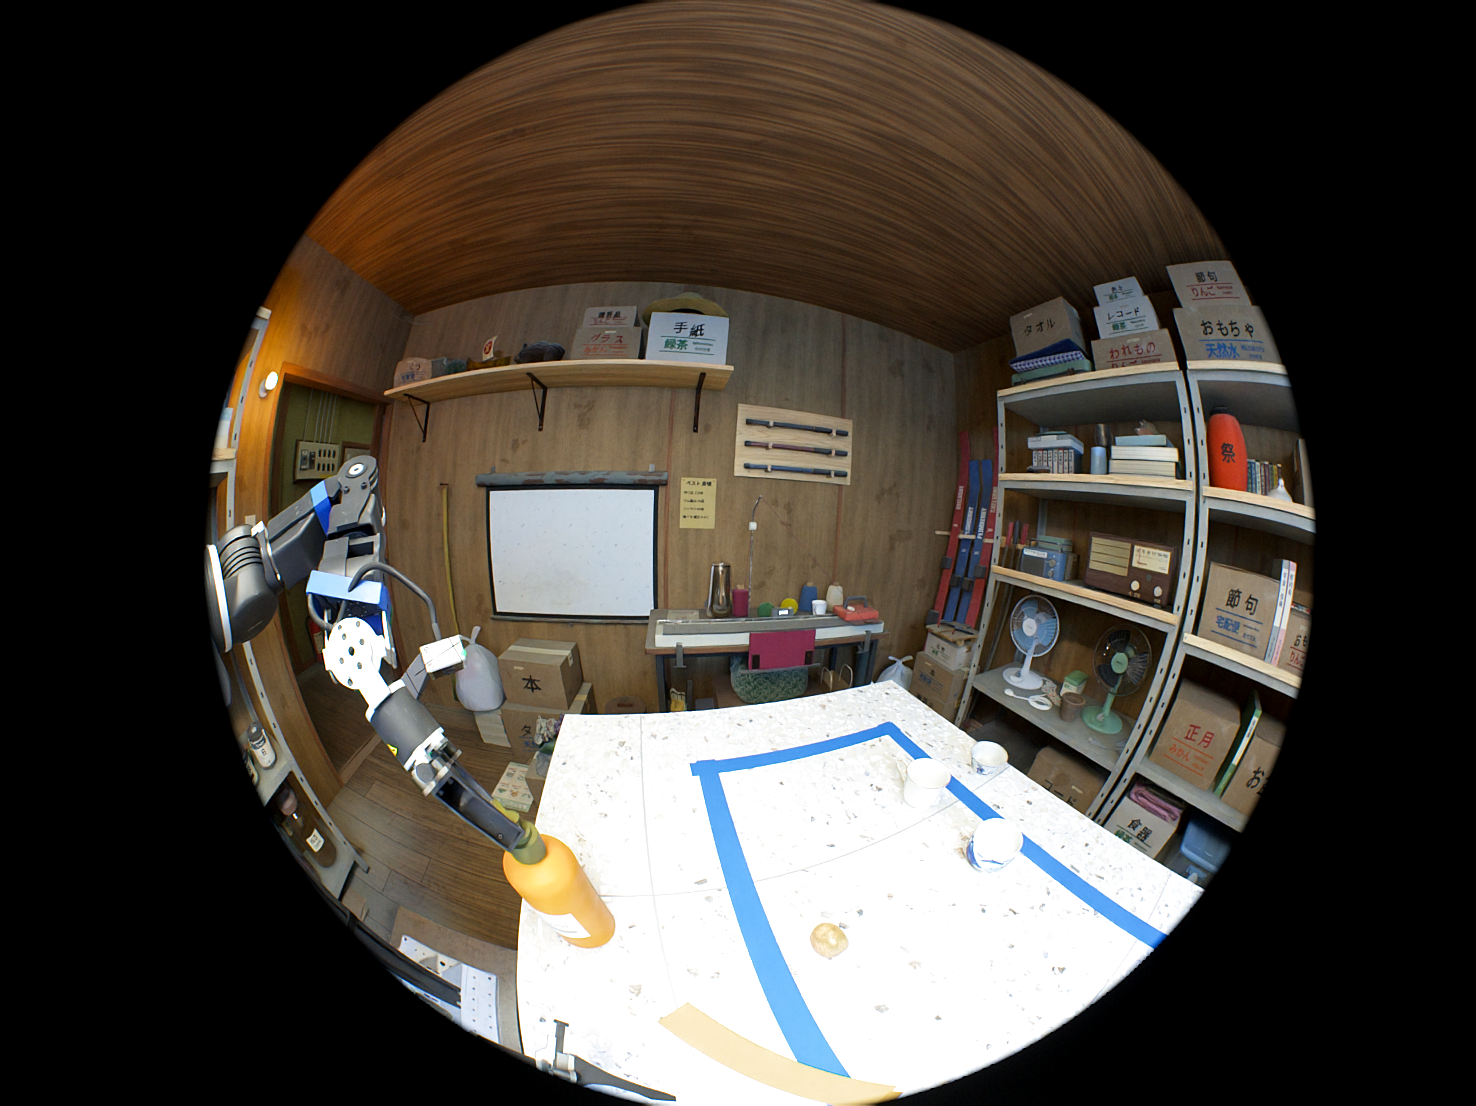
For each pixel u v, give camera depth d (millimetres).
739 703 1456
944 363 1879
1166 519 679
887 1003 107
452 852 538
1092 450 874
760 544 1735
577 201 682
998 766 455
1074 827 272
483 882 495
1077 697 899
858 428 1781
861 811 447
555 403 1359
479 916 349
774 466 1638
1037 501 1409
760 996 138
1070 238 501
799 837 400
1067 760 839
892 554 1958
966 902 228
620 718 673
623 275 1269
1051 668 1265
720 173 665
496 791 948
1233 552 322
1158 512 720
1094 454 863
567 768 483
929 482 1961
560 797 410
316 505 127
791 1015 109
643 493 1539
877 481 1859
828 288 1416
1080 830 258
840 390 1720
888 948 190
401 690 148
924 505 1973
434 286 806
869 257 1104
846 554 1873
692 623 1316
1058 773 811
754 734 669
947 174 504
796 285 1419
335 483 156
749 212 886
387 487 1105
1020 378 1080
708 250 1138
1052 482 969
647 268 1239
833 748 623
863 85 228
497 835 147
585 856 311
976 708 1739
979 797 428
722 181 708
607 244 999
